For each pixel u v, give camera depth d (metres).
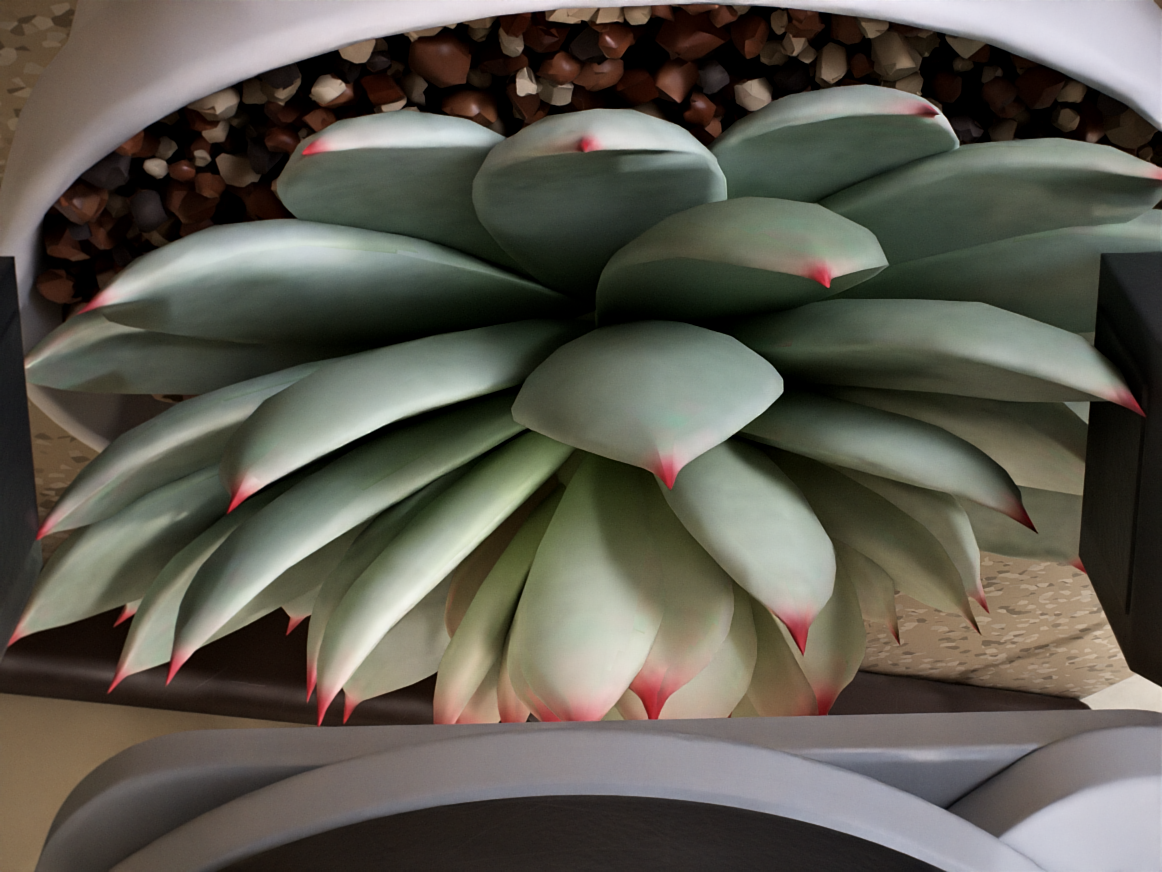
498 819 0.086
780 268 0.165
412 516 0.211
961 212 0.195
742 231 0.168
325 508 0.190
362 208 0.193
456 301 0.210
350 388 0.177
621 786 0.089
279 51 0.181
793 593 0.187
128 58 0.190
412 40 0.186
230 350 0.215
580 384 0.174
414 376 0.180
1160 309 0.183
